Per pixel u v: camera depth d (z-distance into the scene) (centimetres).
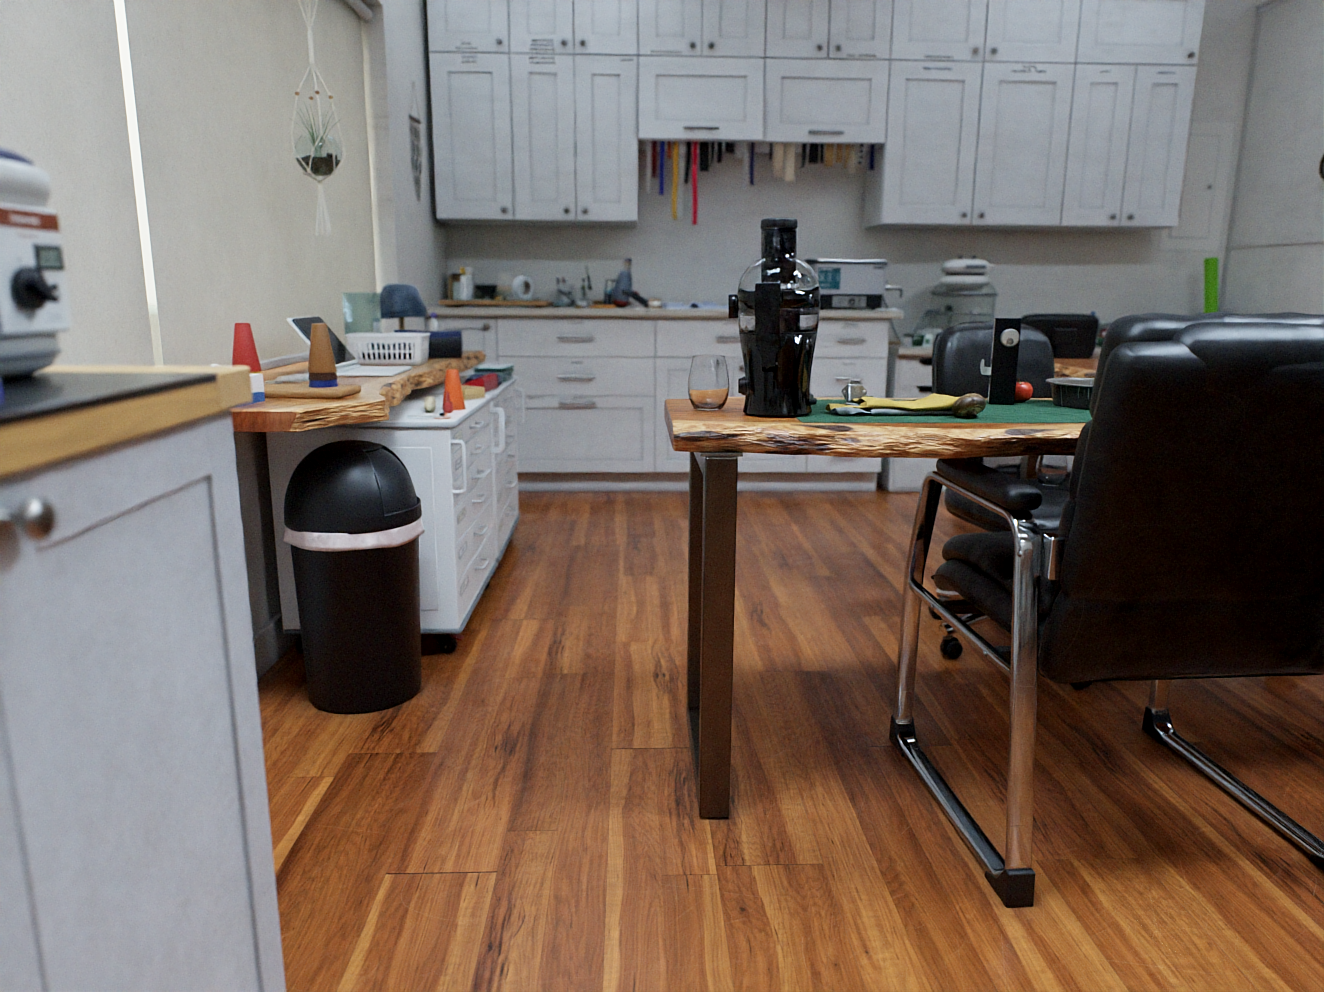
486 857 166.1
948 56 448.7
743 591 315.4
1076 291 514.8
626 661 254.8
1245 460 135.0
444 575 250.0
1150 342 130.6
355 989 134.5
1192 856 168.0
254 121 263.0
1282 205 469.4
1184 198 505.6
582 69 443.3
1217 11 486.3
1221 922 150.3
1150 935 147.1
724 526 165.9
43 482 64.5
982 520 248.9
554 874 161.4
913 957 141.8
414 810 181.0
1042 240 508.0
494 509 317.3
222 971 94.1
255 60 263.8
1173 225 470.4
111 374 85.4
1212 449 133.8
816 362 454.4
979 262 466.0
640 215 496.6
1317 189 445.5
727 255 502.9
